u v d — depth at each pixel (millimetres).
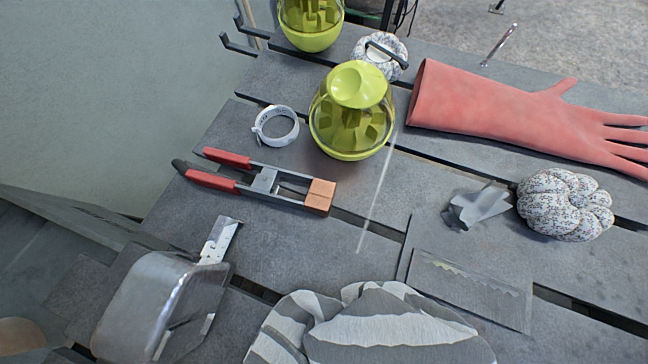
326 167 273
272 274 230
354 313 171
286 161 277
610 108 303
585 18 1626
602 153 258
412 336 166
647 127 292
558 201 215
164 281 151
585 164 273
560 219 213
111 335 140
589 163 266
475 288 215
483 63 330
